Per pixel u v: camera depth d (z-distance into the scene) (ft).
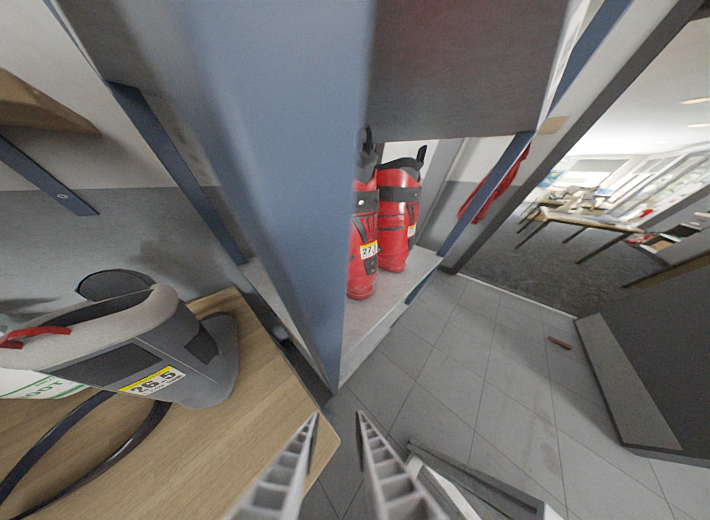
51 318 0.544
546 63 0.390
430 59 0.398
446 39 0.337
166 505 0.649
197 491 0.680
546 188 23.672
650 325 2.894
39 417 0.847
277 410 0.917
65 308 0.588
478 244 4.866
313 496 1.828
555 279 6.078
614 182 19.821
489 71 0.431
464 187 4.406
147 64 0.488
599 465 2.132
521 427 2.419
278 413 0.906
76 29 0.366
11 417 0.842
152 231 1.025
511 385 2.902
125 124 0.758
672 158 14.527
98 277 0.647
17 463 0.684
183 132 0.888
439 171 4.142
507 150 1.051
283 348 3.033
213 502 0.660
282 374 1.076
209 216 1.073
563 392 2.846
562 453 2.209
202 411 0.898
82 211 0.792
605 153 18.186
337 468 2.006
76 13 0.324
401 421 2.412
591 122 2.726
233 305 1.573
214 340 0.931
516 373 3.085
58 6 0.314
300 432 0.300
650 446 2.087
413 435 2.290
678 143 12.324
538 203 12.021
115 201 0.862
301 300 0.198
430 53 0.378
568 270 6.739
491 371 3.094
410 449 2.035
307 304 0.215
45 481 0.683
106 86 0.616
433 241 5.853
